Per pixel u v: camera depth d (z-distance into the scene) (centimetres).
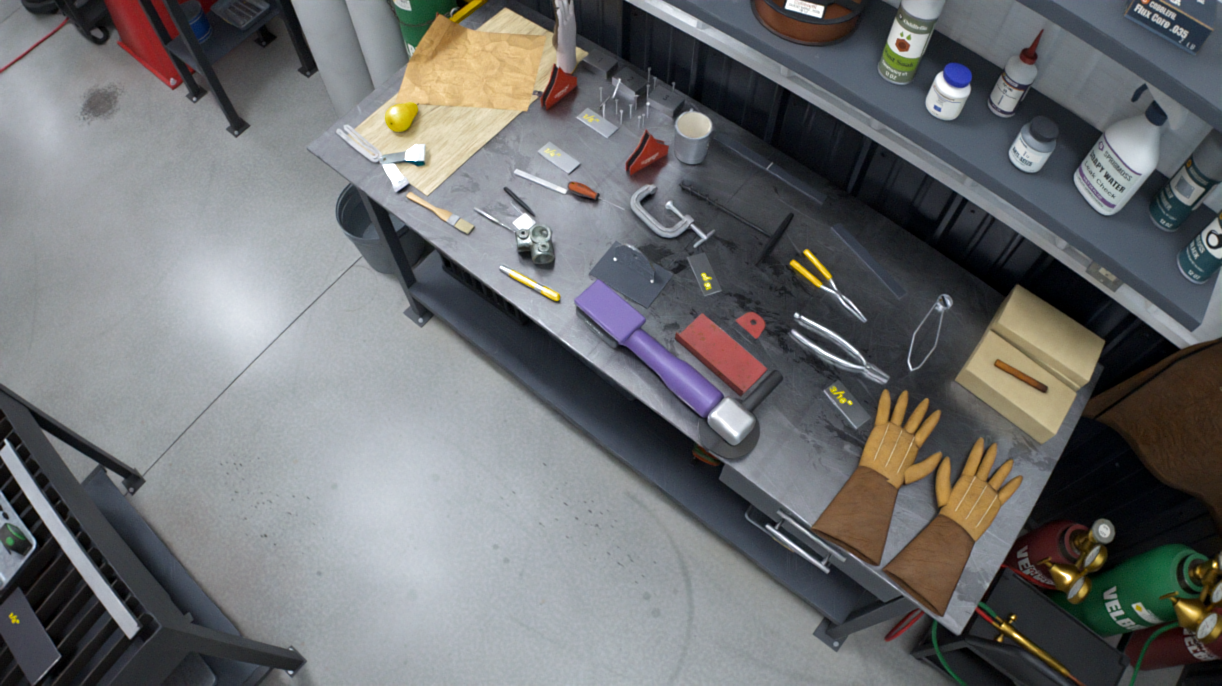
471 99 193.6
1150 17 86.6
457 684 218.6
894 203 178.3
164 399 257.2
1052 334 154.0
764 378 161.0
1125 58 87.9
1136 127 102.8
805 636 223.4
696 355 162.2
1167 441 159.2
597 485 244.0
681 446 227.8
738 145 186.0
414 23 221.1
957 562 141.3
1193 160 103.4
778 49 130.6
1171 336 143.1
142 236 286.9
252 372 261.3
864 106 127.2
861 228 176.5
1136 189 110.0
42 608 145.4
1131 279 112.5
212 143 306.0
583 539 236.9
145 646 143.8
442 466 247.0
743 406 150.9
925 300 168.5
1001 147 121.7
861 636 222.9
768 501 173.1
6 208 296.2
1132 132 103.6
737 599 228.5
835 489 150.9
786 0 128.4
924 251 173.9
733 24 133.2
